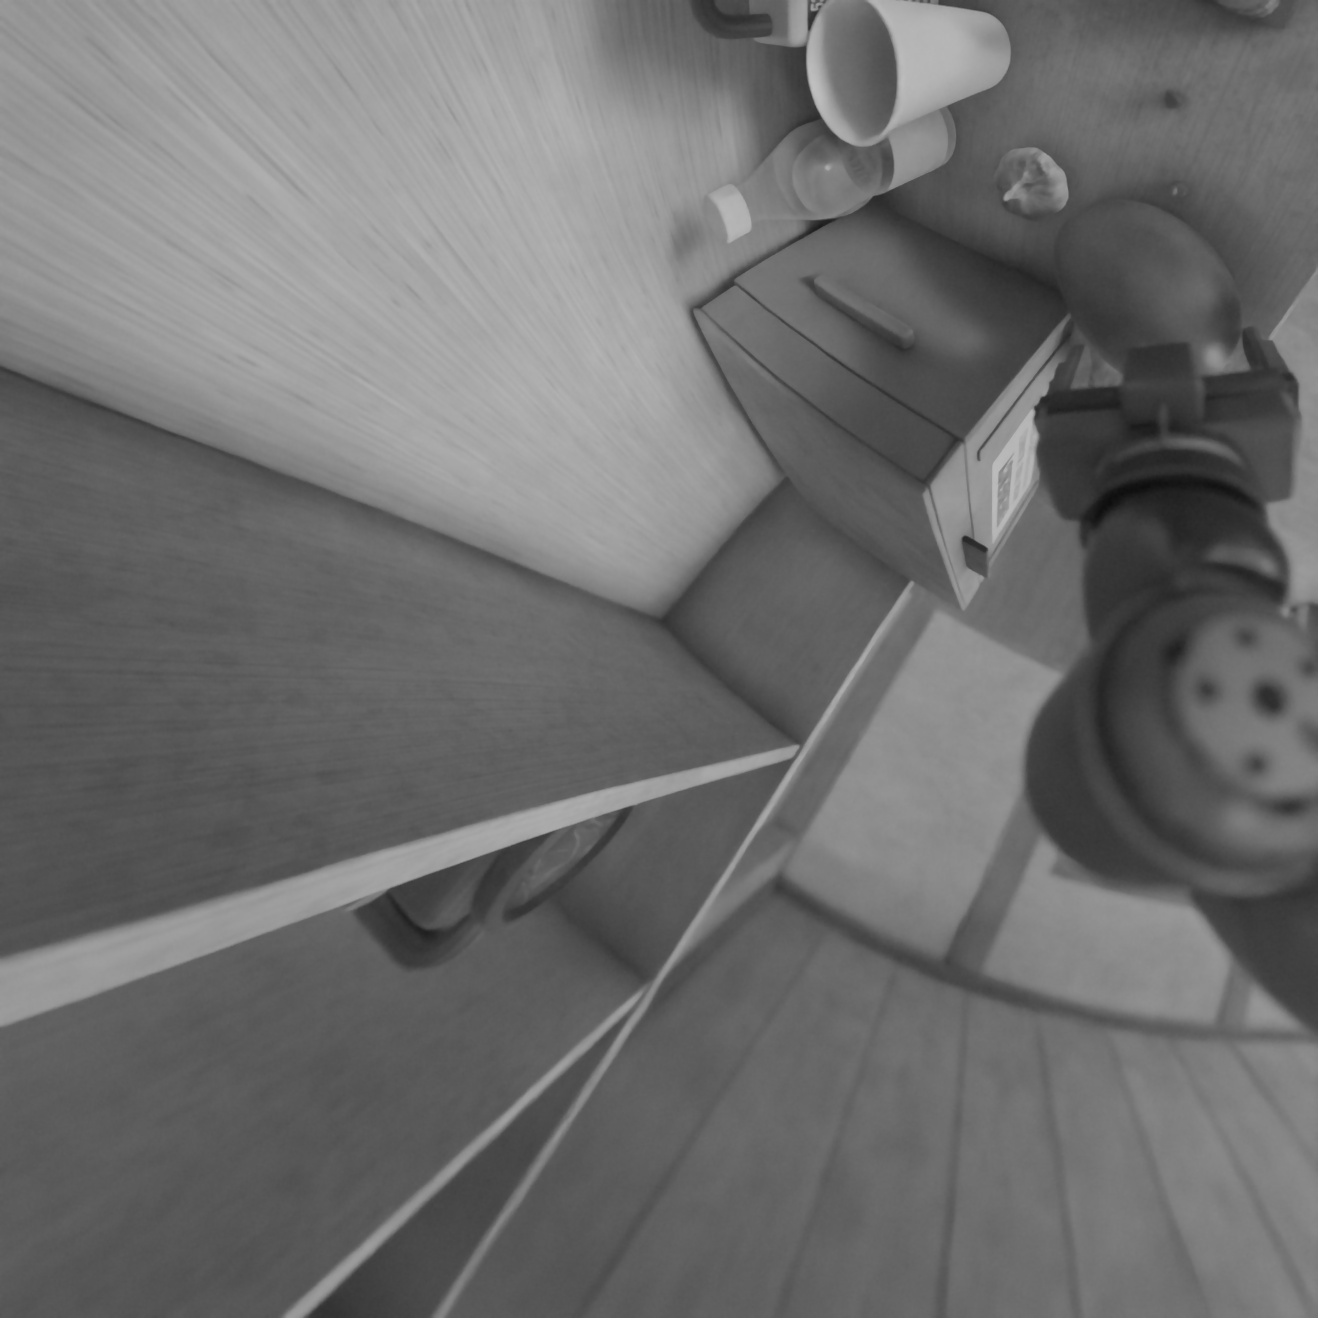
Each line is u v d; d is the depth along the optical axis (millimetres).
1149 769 51
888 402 248
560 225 132
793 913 527
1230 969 796
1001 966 662
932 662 1612
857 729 1223
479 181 78
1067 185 324
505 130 83
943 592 408
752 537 402
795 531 439
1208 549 100
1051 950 761
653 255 214
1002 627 1872
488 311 97
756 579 371
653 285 222
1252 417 170
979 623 1843
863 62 220
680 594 300
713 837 152
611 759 77
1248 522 114
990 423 285
